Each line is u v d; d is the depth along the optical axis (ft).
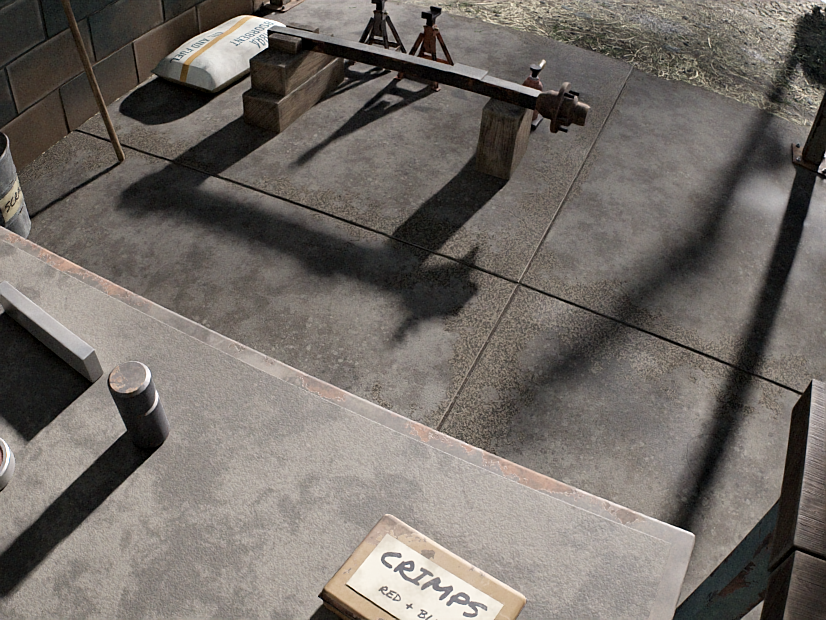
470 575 1.136
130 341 1.536
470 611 1.089
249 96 7.560
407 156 7.510
